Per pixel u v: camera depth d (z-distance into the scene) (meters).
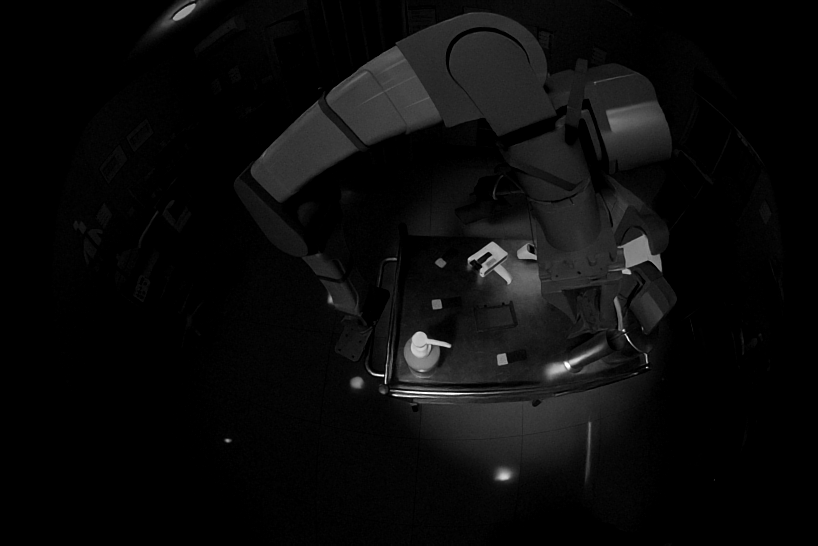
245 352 1.417
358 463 1.062
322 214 0.254
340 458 1.075
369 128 0.129
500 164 2.140
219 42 0.956
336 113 0.122
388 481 1.004
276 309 1.587
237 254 1.814
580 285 0.167
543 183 0.129
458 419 1.180
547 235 0.178
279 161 0.163
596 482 0.802
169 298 1.539
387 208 2.017
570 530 0.547
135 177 1.062
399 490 0.972
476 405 1.212
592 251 0.154
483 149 2.488
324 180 0.255
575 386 0.465
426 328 0.576
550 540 0.555
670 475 0.536
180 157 1.715
